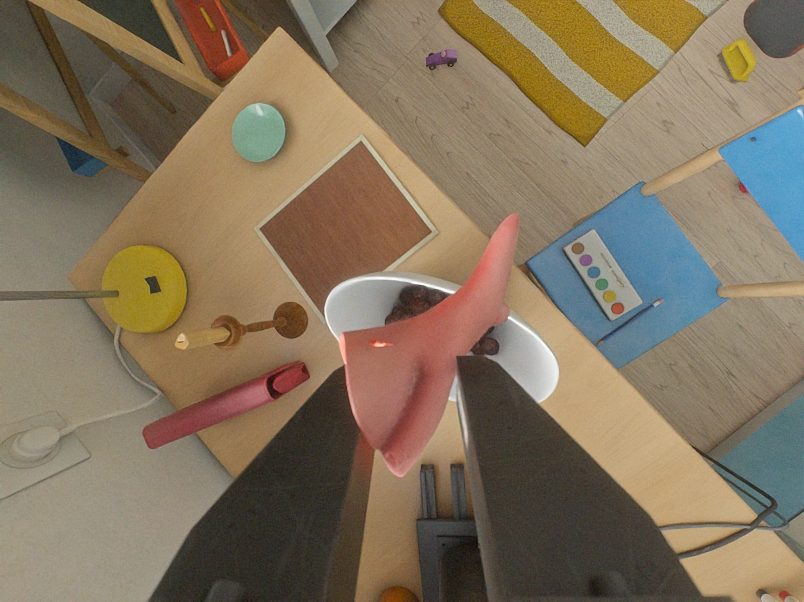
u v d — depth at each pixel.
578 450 0.074
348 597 0.064
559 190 0.996
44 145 0.743
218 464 0.505
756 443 0.837
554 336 0.410
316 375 0.454
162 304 0.456
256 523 0.063
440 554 0.406
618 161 0.971
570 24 0.970
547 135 0.995
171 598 0.053
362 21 1.060
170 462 0.451
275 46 0.447
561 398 0.411
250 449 0.471
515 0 0.989
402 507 0.443
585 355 0.405
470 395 0.093
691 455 0.392
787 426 0.813
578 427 0.409
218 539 0.061
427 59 1.018
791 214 0.429
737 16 0.915
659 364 0.973
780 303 0.924
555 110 0.980
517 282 0.414
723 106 0.928
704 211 0.944
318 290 0.445
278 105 0.449
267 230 0.452
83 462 0.375
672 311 0.642
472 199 1.032
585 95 0.971
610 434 0.404
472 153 1.027
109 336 0.520
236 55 0.607
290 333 0.448
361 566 0.454
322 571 0.055
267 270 0.459
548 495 0.065
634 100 0.959
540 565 0.053
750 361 0.940
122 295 0.460
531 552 0.055
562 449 0.074
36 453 0.332
